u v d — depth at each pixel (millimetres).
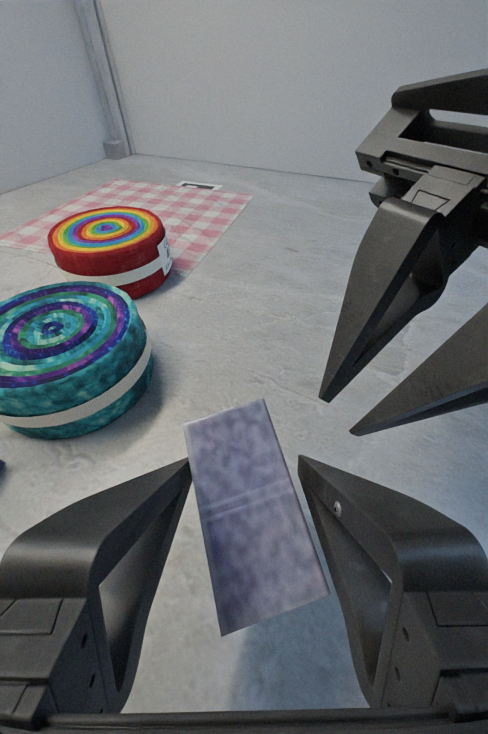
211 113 698
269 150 706
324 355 294
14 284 375
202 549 180
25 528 187
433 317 337
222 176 694
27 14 551
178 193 608
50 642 52
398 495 86
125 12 630
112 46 681
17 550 62
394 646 64
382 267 103
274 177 693
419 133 124
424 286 129
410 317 127
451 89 102
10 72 555
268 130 679
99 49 661
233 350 297
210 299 356
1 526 188
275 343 305
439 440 231
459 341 85
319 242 464
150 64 677
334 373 117
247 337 311
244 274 396
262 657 149
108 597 86
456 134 114
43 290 258
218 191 619
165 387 265
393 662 64
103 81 710
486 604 58
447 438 233
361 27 524
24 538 64
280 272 400
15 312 237
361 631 81
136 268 331
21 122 593
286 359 290
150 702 138
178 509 116
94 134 743
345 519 87
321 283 383
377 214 105
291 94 620
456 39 493
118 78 721
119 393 224
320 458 220
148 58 671
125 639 80
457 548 62
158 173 706
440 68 522
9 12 523
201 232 482
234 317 333
